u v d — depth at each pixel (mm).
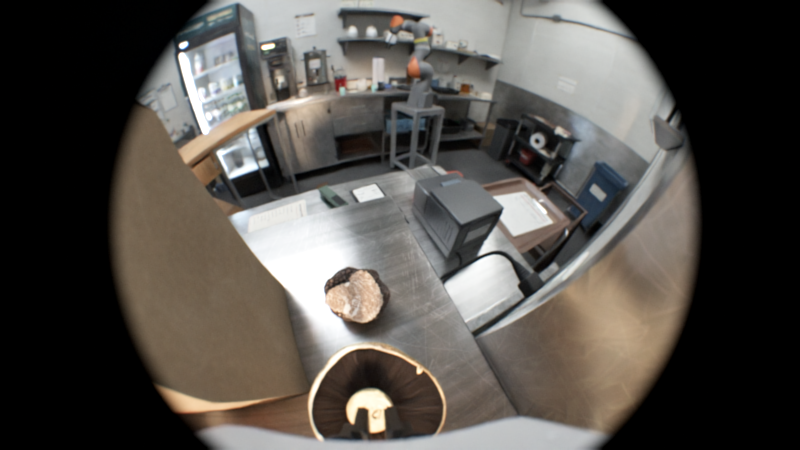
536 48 1688
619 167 1366
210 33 590
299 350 154
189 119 1242
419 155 2332
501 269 481
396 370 133
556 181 2283
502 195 808
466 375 150
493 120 3015
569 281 80
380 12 1308
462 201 441
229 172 1660
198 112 1000
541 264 1001
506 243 543
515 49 1980
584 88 1407
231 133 829
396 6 1399
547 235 641
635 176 1200
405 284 216
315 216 277
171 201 56
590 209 1680
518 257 509
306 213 570
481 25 1800
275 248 232
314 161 1971
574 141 1774
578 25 999
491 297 426
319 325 175
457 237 420
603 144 1474
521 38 1787
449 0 1446
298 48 1411
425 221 536
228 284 96
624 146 1230
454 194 456
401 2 1371
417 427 100
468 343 172
